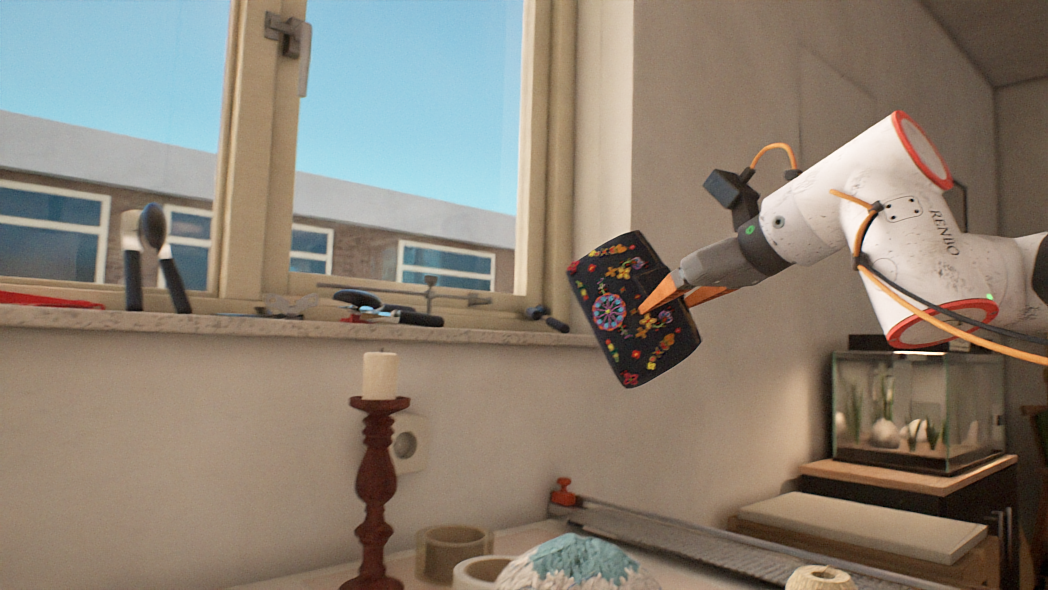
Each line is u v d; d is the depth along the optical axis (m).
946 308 0.463
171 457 0.759
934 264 0.477
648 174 1.410
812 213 0.569
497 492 1.090
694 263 0.635
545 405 1.173
